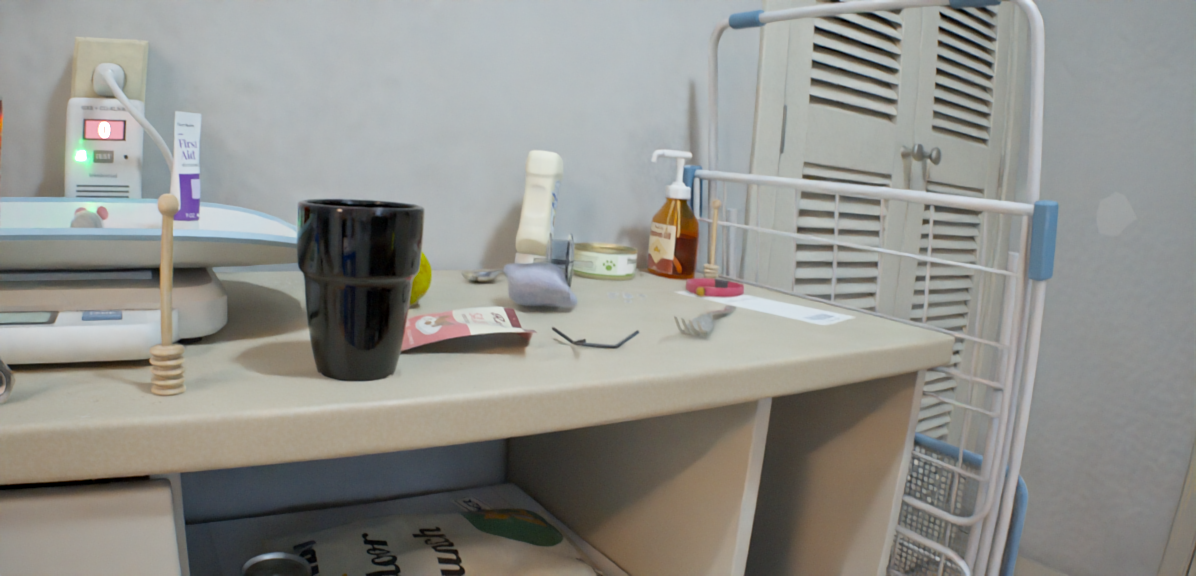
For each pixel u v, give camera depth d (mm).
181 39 727
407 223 440
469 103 924
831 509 871
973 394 1758
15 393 351
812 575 893
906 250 1490
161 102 728
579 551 790
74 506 339
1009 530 764
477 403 452
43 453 319
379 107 863
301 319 598
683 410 546
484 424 457
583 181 1033
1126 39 1449
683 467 716
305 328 570
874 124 1368
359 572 645
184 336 481
